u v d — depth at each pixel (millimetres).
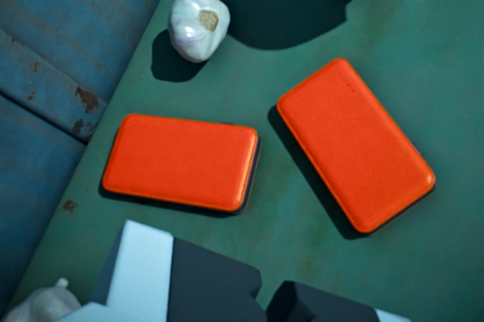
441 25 580
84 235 608
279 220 552
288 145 579
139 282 58
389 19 600
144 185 590
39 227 632
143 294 57
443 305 483
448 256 497
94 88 658
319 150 549
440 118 545
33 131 600
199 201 567
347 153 540
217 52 647
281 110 579
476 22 571
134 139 614
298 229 544
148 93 653
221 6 637
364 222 511
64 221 621
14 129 580
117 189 600
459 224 504
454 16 580
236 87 622
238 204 554
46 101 596
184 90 640
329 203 545
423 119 549
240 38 645
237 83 624
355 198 521
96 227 607
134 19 688
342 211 538
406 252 508
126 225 66
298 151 574
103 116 659
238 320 59
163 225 586
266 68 620
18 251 615
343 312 68
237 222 564
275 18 641
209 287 62
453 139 534
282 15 640
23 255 622
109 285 57
